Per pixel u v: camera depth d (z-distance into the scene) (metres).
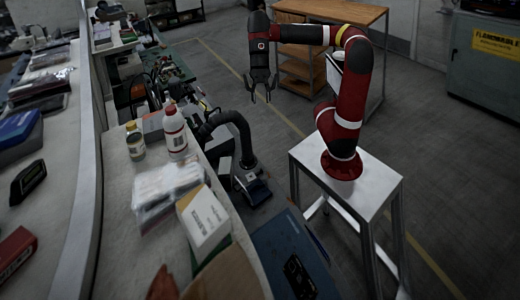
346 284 0.948
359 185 1.329
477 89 2.624
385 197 1.273
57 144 1.047
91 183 0.720
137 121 1.091
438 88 3.024
